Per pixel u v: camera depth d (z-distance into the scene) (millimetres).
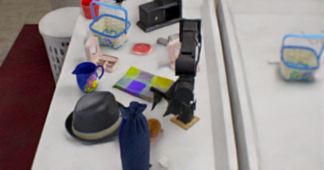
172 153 1708
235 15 2449
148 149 1525
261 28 2327
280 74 2014
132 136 1445
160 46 2270
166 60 2174
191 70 1519
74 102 1992
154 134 1708
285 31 2288
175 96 1524
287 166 1590
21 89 3453
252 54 2153
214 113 1822
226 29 2214
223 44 2254
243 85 1857
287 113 1810
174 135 1781
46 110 3239
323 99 1850
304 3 2387
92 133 1789
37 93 3398
